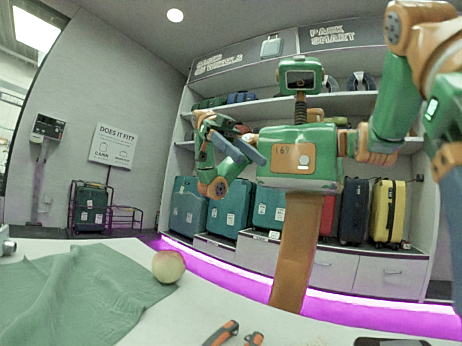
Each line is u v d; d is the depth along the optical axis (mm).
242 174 2082
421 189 916
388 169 1245
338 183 426
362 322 668
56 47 1219
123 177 2129
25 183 1112
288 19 1545
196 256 1741
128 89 2107
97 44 1625
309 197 587
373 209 1141
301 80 516
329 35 1366
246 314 263
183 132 2366
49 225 1296
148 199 2463
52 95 1301
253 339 173
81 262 298
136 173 2297
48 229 1170
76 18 1306
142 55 2210
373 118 188
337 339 175
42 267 215
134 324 184
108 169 1949
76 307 169
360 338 129
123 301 220
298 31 1570
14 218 982
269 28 1732
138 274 341
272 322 240
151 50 2301
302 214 594
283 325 230
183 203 1987
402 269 730
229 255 1474
